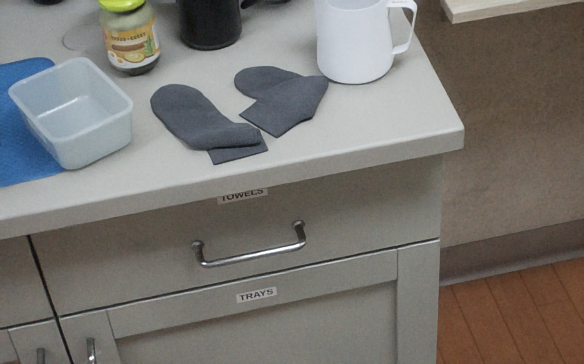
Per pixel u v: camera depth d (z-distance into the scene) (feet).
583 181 7.016
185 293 4.420
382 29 4.094
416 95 4.136
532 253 7.367
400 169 4.227
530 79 6.312
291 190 4.167
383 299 4.776
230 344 4.740
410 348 5.019
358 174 4.192
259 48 4.428
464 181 6.758
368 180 4.227
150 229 4.132
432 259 4.632
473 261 7.278
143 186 3.831
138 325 4.481
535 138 6.649
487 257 7.284
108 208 3.838
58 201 3.797
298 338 4.821
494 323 7.055
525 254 7.356
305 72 4.287
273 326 4.726
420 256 4.601
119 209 3.853
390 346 5.017
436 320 4.923
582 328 6.984
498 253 7.283
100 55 4.454
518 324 7.038
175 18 4.630
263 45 4.443
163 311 4.459
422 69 4.259
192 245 4.229
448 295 7.258
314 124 4.039
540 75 6.310
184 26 4.398
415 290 4.745
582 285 7.259
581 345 6.881
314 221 4.310
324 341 4.878
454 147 4.033
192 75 4.314
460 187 6.786
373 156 3.967
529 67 6.248
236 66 4.343
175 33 4.544
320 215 4.295
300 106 4.060
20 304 4.239
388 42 4.165
